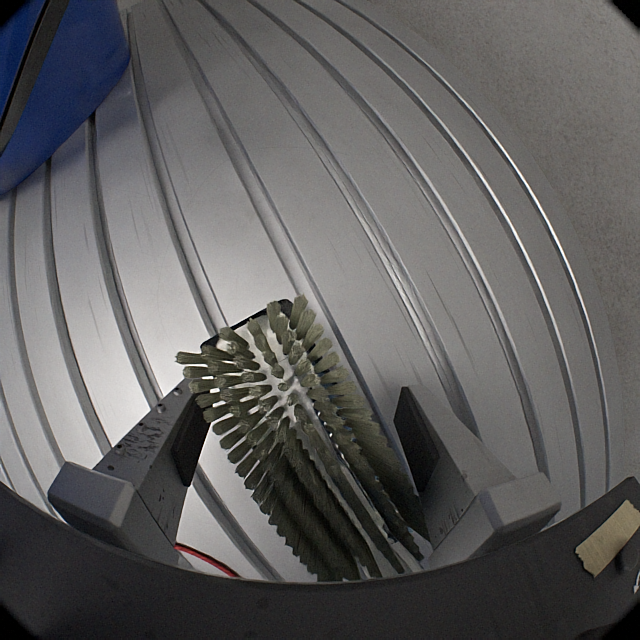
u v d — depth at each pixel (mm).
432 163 172
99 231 149
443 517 56
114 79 152
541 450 157
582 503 159
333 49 182
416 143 173
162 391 137
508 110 213
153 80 162
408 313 156
